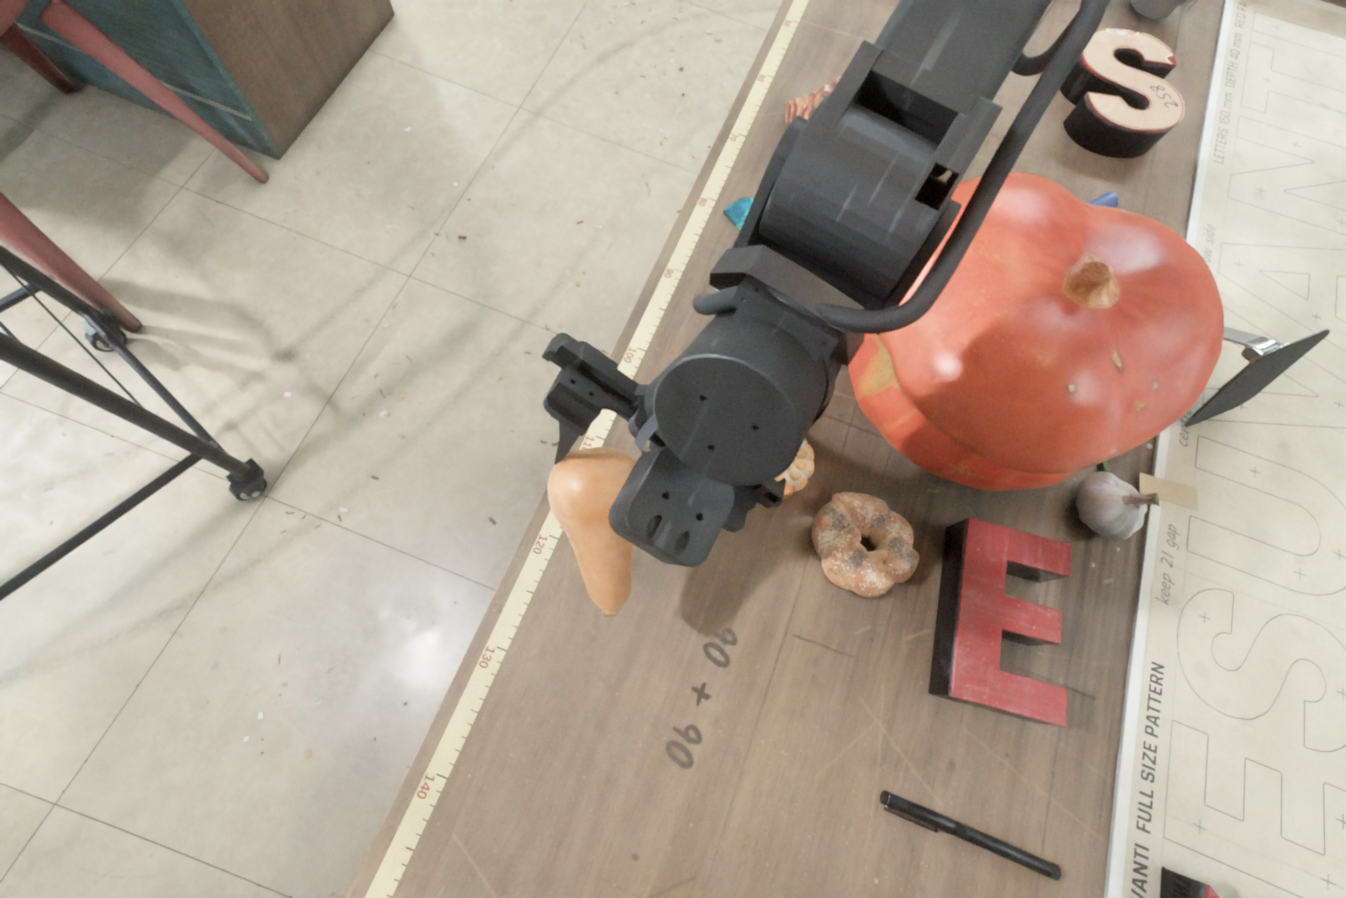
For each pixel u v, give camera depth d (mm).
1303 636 567
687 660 520
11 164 1522
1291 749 534
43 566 1046
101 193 1519
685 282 639
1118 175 737
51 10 1157
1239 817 513
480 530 1336
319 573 1280
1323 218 731
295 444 1362
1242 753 530
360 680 1222
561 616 523
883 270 245
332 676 1220
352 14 1643
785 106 703
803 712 515
